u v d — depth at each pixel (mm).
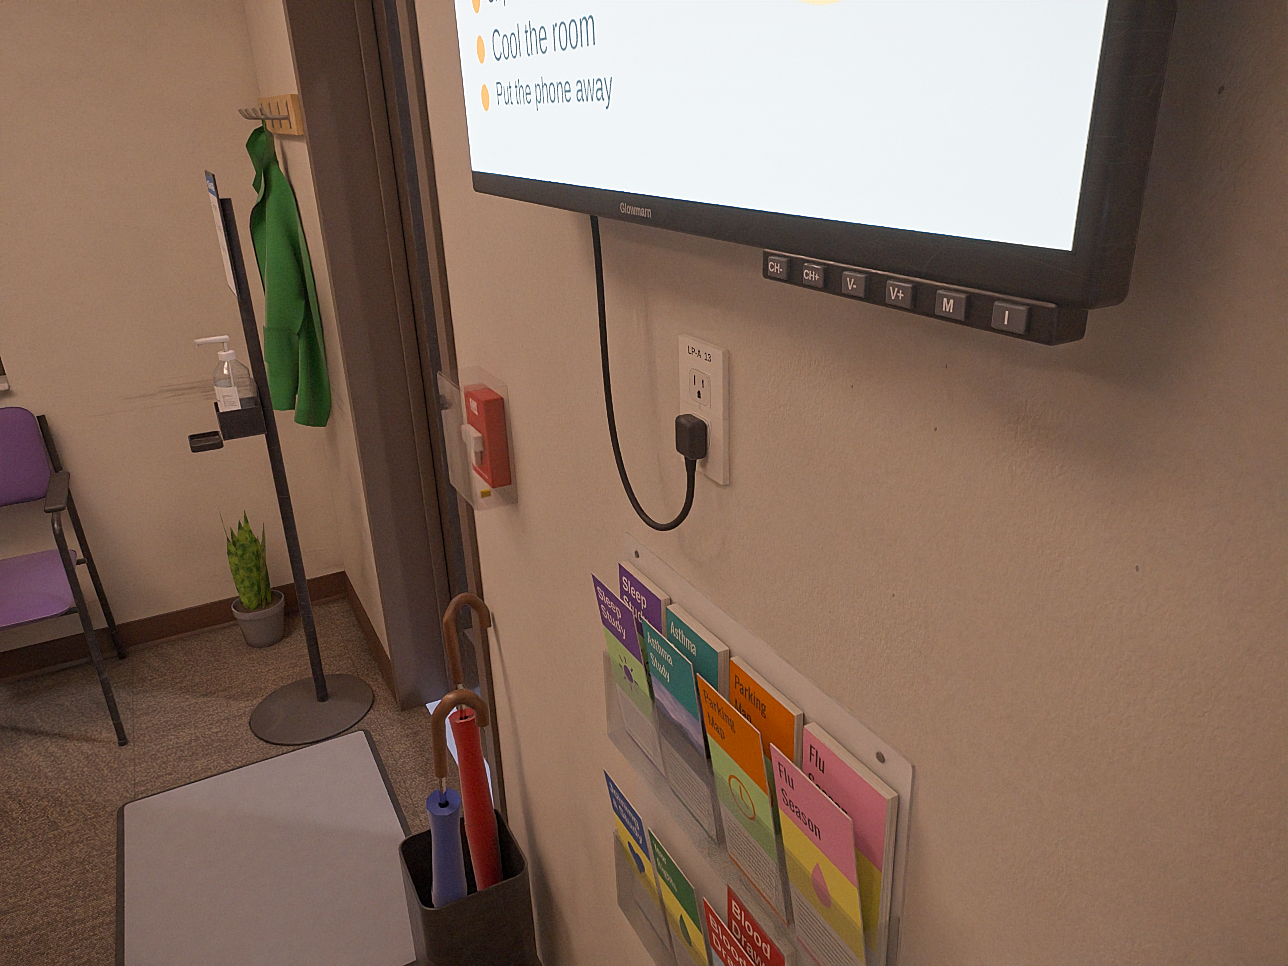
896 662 629
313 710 2693
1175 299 407
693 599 877
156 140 2670
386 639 2757
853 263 459
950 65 381
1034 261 365
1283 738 406
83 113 2576
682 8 544
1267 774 415
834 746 700
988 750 568
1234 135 373
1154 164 404
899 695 634
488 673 1666
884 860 667
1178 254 402
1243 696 417
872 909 691
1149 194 408
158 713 2747
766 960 864
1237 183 376
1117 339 435
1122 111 324
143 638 3085
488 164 890
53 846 2267
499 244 1166
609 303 916
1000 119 365
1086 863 518
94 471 2865
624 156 644
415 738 2588
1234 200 378
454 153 1251
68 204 2624
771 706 766
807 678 730
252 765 2498
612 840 1250
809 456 670
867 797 666
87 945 1994
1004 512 517
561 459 1127
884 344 576
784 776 706
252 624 3011
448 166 1286
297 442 3114
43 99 2528
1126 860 494
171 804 2371
